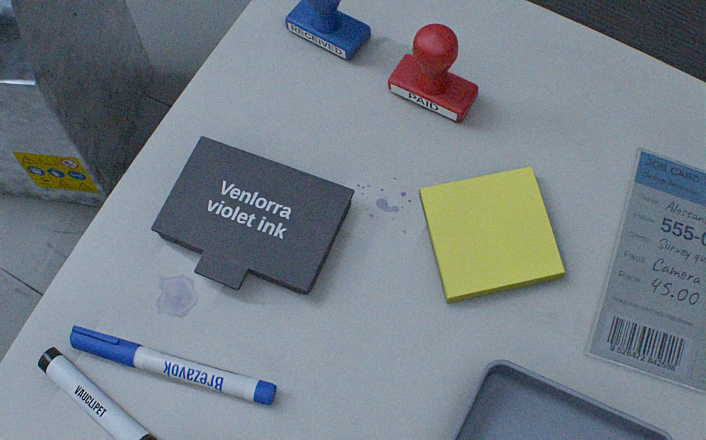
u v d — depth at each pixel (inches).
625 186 22.05
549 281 21.09
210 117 23.49
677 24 67.78
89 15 53.92
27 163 58.30
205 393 20.36
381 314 20.97
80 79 54.21
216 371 20.05
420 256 21.53
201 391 20.38
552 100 23.21
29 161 57.94
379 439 19.72
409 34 24.32
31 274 61.49
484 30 24.27
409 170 22.52
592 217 21.74
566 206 21.90
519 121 22.98
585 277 21.08
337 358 20.57
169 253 21.89
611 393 19.84
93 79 56.33
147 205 22.49
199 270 21.03
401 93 23.12
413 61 23.17
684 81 23.33
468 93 22.67
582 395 18.77
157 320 21.17
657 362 20.02
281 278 20.85
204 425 20.03
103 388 20.50
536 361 20.28
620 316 20.56
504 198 21.62
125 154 64.39
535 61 23.76
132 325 21.14
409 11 24.66
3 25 51.13
